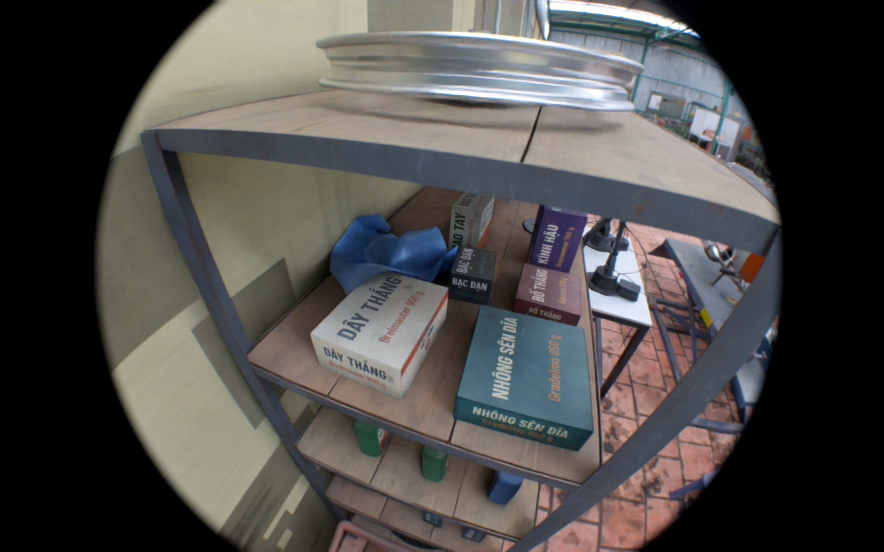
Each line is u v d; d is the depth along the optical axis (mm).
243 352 466
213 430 491
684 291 3006
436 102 440
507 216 1042
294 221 603
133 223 313
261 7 392
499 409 399
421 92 261
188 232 338
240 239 484
